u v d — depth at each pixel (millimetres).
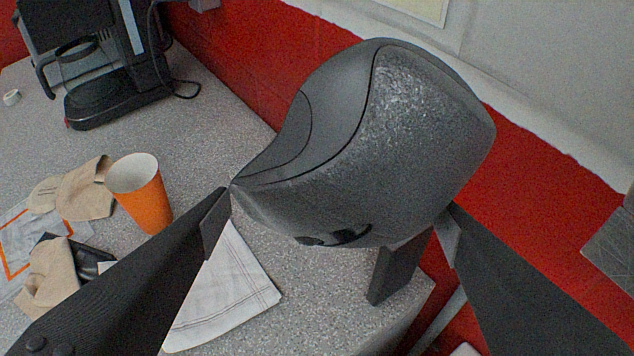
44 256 439
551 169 241
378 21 326
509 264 83
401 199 99
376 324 407
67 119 675
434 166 94
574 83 197
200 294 431
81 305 67
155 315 77
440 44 279
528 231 284
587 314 62
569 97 205
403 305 422
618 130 182
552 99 217
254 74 637
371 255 476
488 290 81
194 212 115
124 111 715
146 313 73
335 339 395
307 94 102
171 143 652
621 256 76
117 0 566
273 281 451
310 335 399
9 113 778
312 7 401
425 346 503
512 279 77
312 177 98
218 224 125
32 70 960
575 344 54
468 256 96
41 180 590
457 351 422
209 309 417
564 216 246
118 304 68
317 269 463
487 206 316
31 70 961
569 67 195
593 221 223
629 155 181
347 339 395
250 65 633
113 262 449
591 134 201
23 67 989
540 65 213
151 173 491
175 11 897
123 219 524
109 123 710
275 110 631
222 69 774
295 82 523
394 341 562
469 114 88
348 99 90
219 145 643
